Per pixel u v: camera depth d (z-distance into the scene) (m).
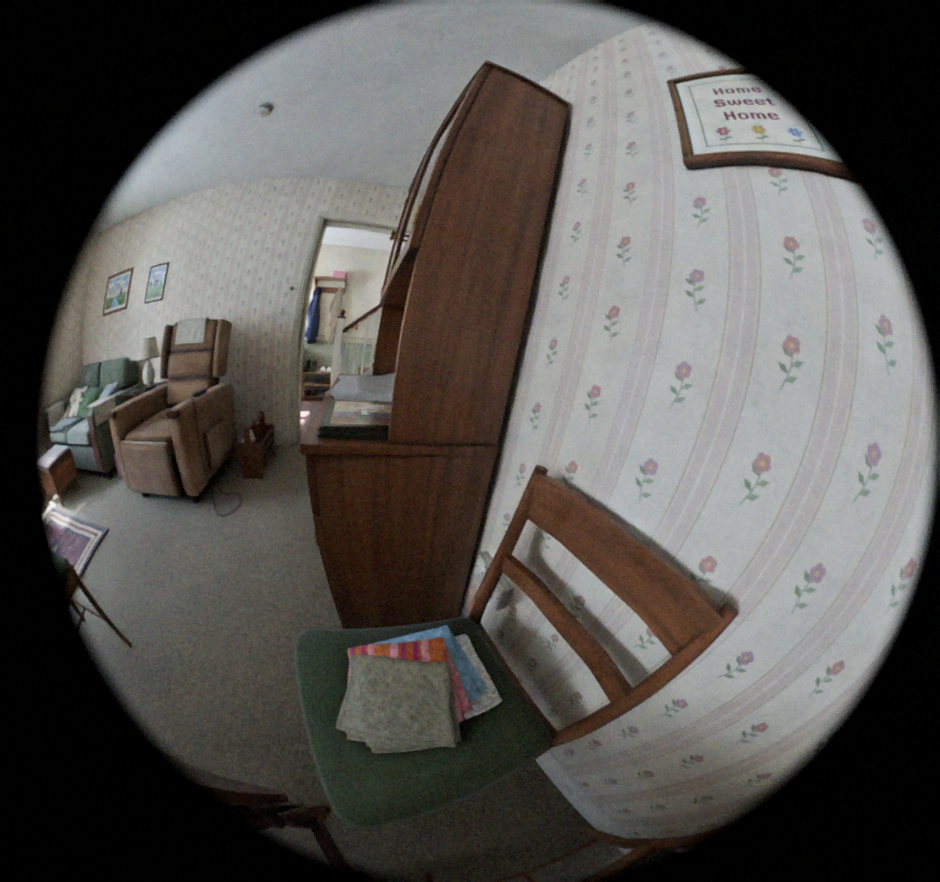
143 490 0.535
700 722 0.128
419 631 0.438
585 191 0.348
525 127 0.298
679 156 0.157
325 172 1.024
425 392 0.485
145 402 0.623
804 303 0.099
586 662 0.287
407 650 0.348
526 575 0.421
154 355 0.777
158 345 0.856
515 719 0.281
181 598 0.403
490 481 0.679
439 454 0.539
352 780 0.108
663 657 0.229
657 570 0.245
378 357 1.210
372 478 0.495
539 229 0.441
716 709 0.121
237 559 0.760
